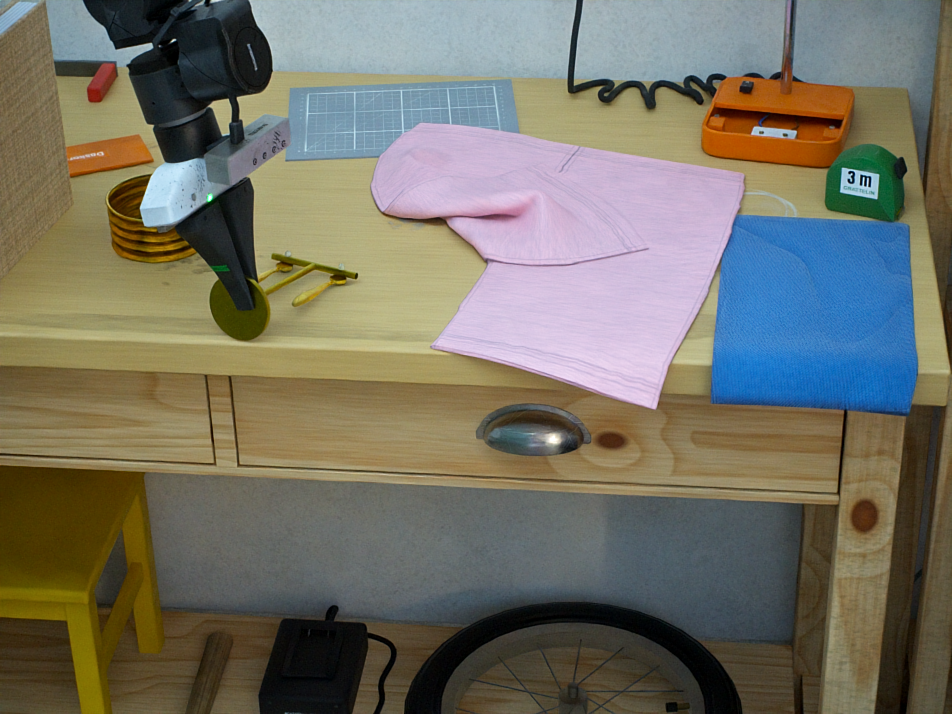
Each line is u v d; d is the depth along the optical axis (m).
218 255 1.746
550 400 1.844
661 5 2.223
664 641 2.504
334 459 1.904
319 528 2.646
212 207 1.734
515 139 2.119
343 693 2.459
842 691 1.967
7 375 1.896
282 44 2.298
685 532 2.584
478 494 2.589
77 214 2.014
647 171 2.056
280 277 1.899
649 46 2.250
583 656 2.579
